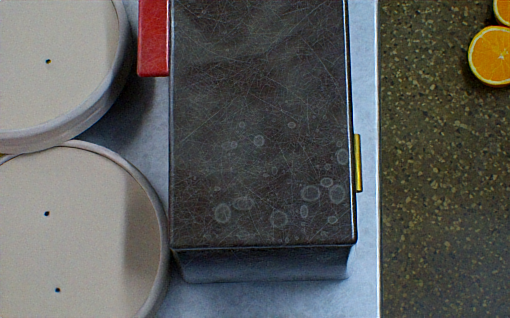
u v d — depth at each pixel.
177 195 0.647
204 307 0.701
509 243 1.699
